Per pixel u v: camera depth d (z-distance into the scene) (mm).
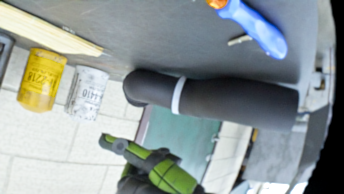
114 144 195
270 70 193
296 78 171
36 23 291
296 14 84
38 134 705
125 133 906
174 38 219
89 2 198
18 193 668
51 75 533
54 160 742
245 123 233
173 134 1094
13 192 658
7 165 650
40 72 525
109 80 835
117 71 558
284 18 98
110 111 856
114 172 887
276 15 101
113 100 861
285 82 203
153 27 210
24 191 680
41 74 525
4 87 647
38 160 707
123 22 222
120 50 339
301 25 88
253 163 1419
